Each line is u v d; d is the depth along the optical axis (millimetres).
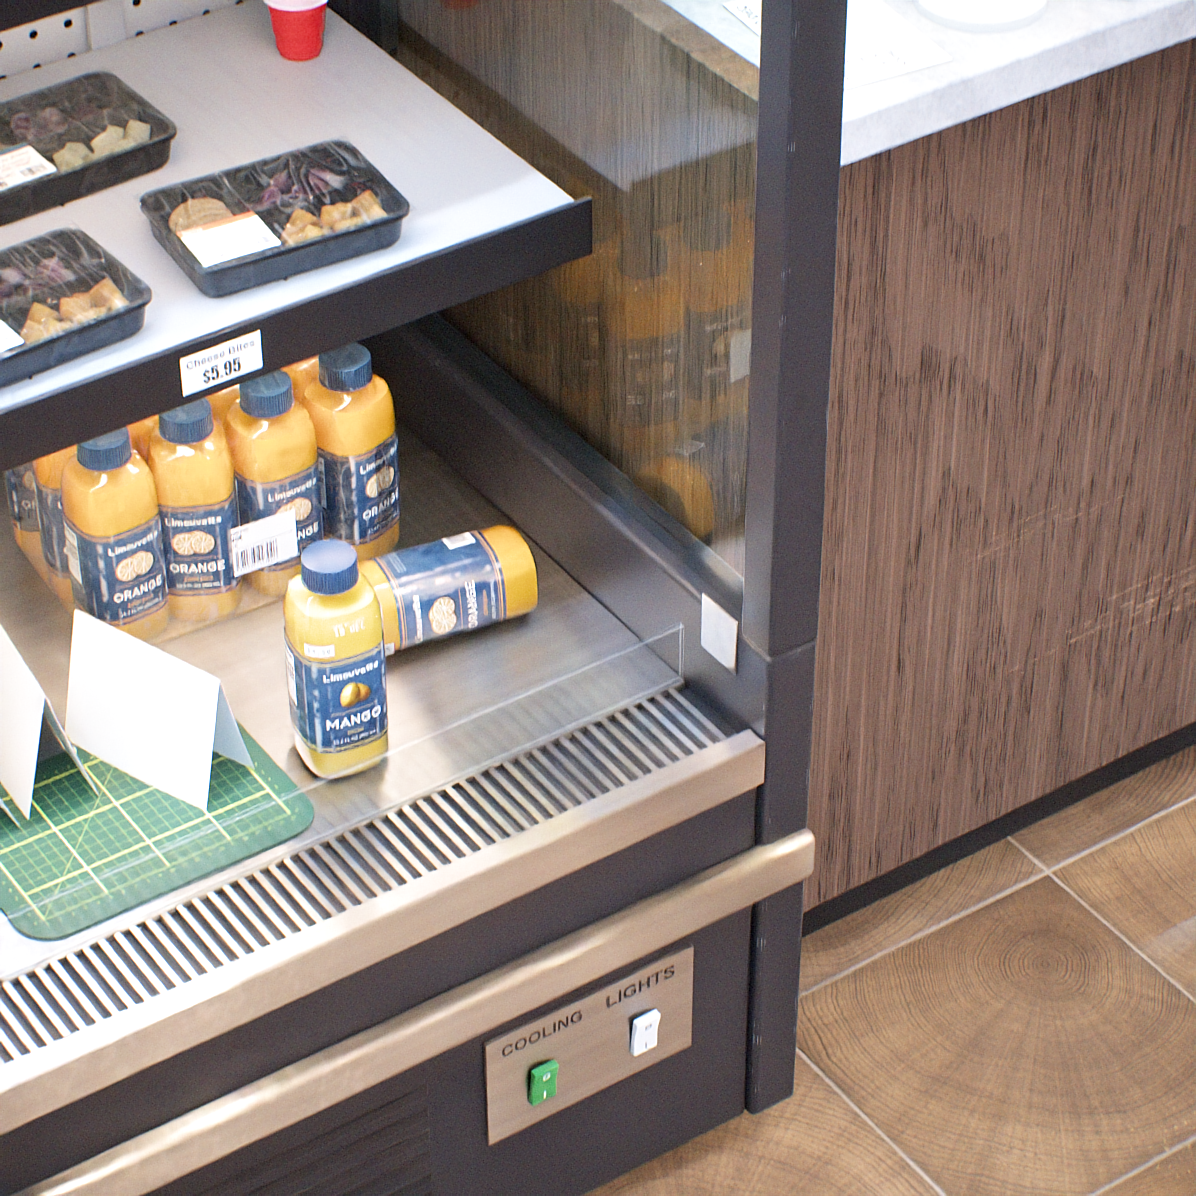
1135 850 3113
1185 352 2790
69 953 2392
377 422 2645
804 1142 2837
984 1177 2805
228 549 2632
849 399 2581
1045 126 2543
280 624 2676
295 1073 2430
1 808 2504
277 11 2615
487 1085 2581
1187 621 3000
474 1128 2607
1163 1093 2877
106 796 2514
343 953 2398
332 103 2595
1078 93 2544
